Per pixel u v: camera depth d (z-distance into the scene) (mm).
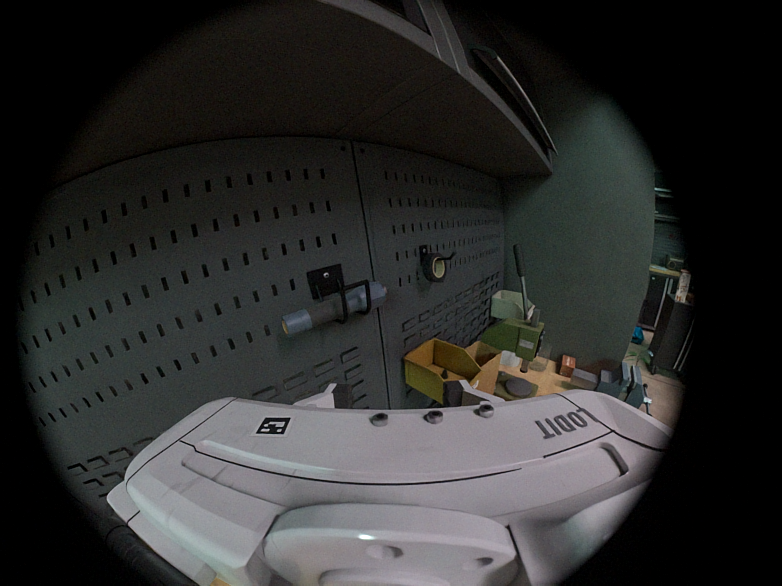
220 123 154
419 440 62
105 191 123
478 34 127
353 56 102
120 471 166
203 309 224
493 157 373
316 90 144
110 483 152
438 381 378
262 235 245
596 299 451
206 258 214
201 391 237
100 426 152
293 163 241
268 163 223
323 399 118
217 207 206
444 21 91
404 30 77
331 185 279
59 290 110
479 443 55
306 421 80
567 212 451
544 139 338
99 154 94
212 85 97
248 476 51
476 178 494
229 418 80
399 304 410
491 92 155
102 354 154
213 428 72
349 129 240
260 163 218
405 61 109
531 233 581
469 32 116
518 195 566
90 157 88
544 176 463
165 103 90
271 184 234
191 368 226
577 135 314
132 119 85
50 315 105
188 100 101
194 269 208
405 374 460
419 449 58
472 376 423
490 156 368
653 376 941
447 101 172
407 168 348
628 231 305
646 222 248
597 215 373
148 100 77
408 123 236
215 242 215
